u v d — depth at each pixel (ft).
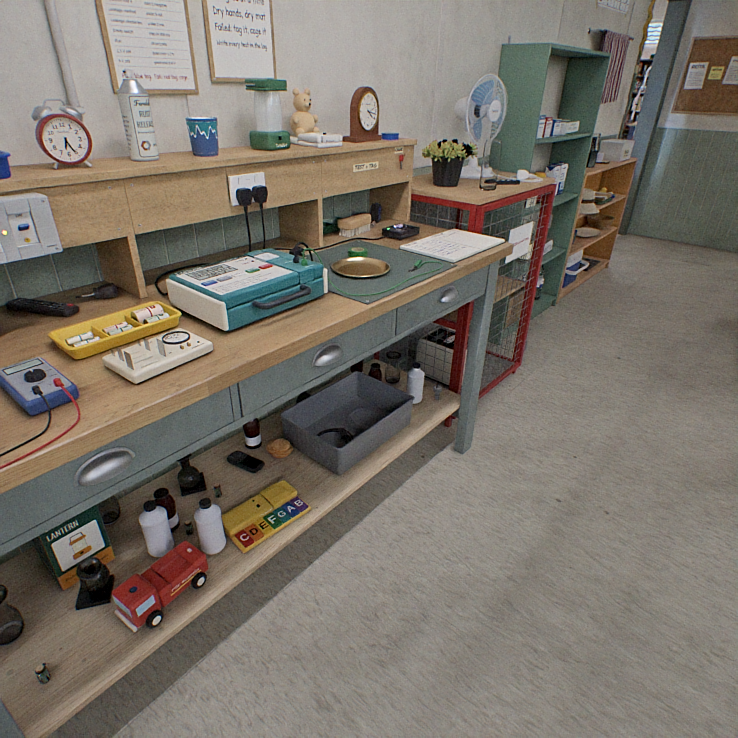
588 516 6.038
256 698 4.187
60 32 3.527
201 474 5.338
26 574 4.281
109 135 4.059
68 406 2.704
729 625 4.840
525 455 7.015
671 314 11.524
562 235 11.079
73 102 3.728
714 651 4.613
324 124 5.718
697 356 9.727
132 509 4.949
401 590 5.107
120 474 2.872
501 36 7.817
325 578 5.214
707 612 4.956
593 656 4.551
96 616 3.959
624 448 7.194
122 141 4.149
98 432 2.558
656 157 16.583
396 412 5.883
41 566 4.354
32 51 3.507
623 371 9.155
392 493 6.315
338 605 4.947
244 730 3.979
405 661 4.479
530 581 5.229
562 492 6.388
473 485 6.469
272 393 3.617
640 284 13.257
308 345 3.573
